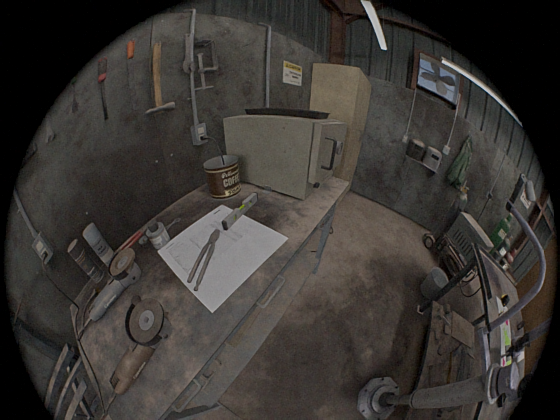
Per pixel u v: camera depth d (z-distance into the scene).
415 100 1.012
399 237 2.000
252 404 0.909
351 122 1.185
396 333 1.222
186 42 0.193
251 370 1.071
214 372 0.848
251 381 1.019
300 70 0.833
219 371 0.871
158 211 0.699
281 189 0.758
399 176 1.949
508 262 0.966
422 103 0.978
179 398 0.368
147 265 0.511
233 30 0.264
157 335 0.286
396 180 2.020
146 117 0.379
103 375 0.242
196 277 0.492
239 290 0.473
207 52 0.322
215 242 0.583
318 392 0.972
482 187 1.052
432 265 1.715
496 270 0.568
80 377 0.337
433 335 0.948
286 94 0.937
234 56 0.434
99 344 0.300
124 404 0.213
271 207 0.716
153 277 0.482
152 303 0.337
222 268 0.516
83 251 0.352
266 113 0.609
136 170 0.490
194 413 0.536
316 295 1.470
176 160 0.642
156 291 0.452
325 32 0.710
